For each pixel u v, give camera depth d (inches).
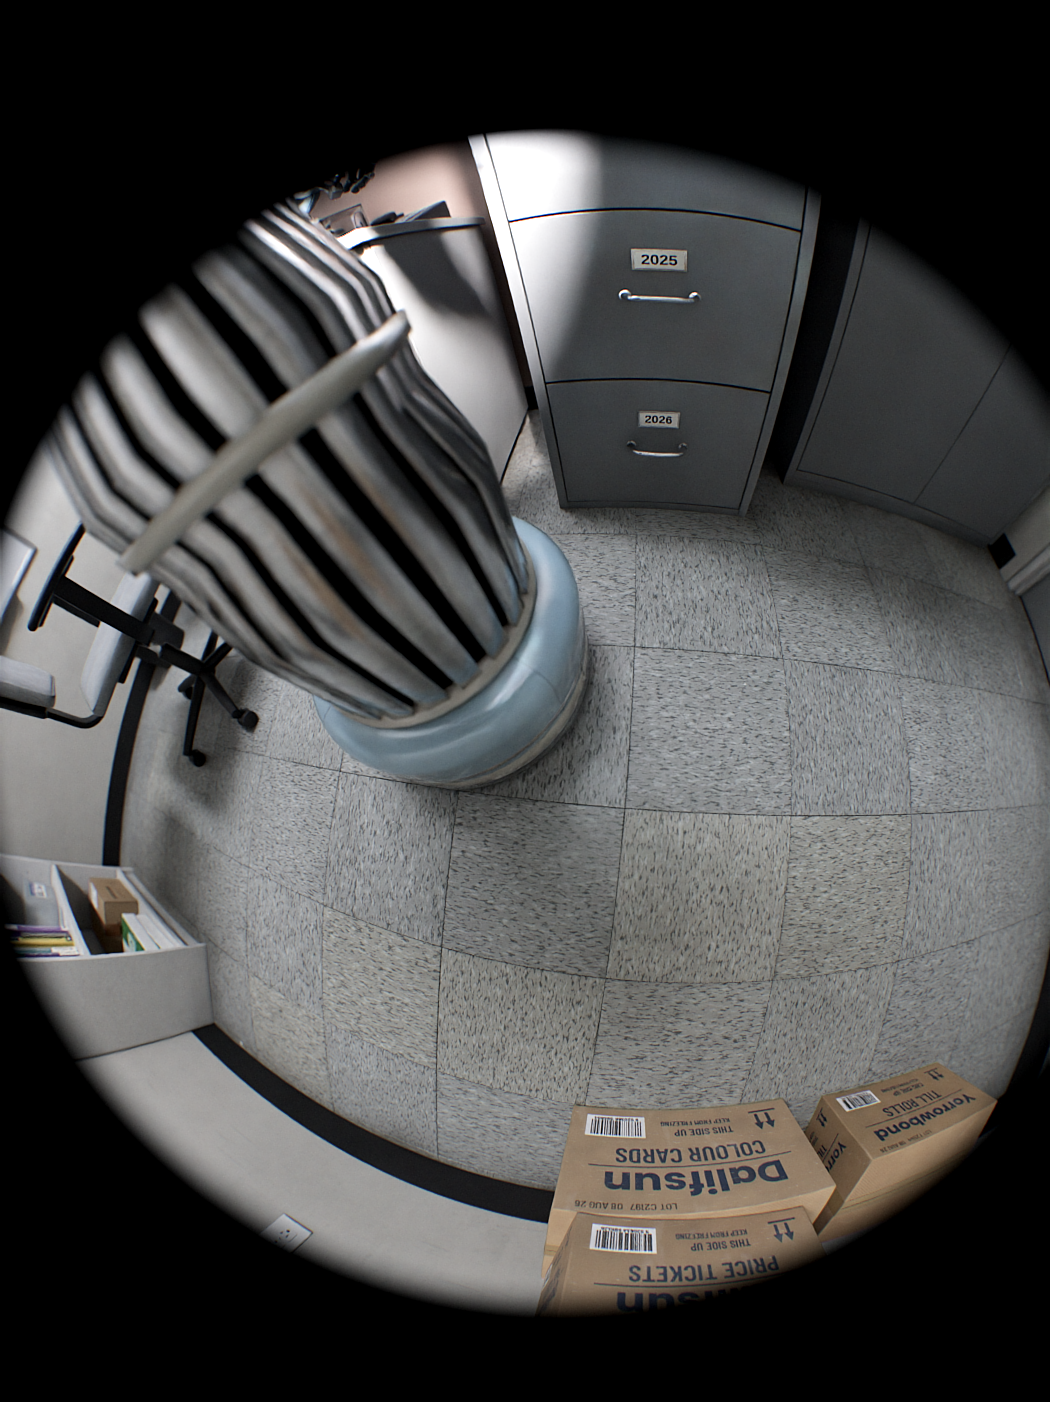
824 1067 14.91
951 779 19.21
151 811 31.41
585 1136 13.84
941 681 21.48
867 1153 6.44
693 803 22.81
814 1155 8.05
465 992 21.11
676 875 21.67
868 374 13.95
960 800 18.53
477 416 25.10
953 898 16.45
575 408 20.85
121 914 20.49
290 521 6.94
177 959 19.84
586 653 22.66
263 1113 13.29
